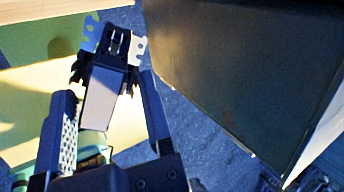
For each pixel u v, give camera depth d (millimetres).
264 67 125
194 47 188
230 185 4213
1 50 949
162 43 249
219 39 153
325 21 87
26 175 428
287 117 124
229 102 172
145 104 112
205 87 198
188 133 2275
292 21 99
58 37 1058
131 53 161
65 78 462
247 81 143
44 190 84
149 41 287
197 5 160
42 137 101
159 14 226
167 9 206
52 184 63
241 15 126
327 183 6240
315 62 97
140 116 660
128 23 1252
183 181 78
